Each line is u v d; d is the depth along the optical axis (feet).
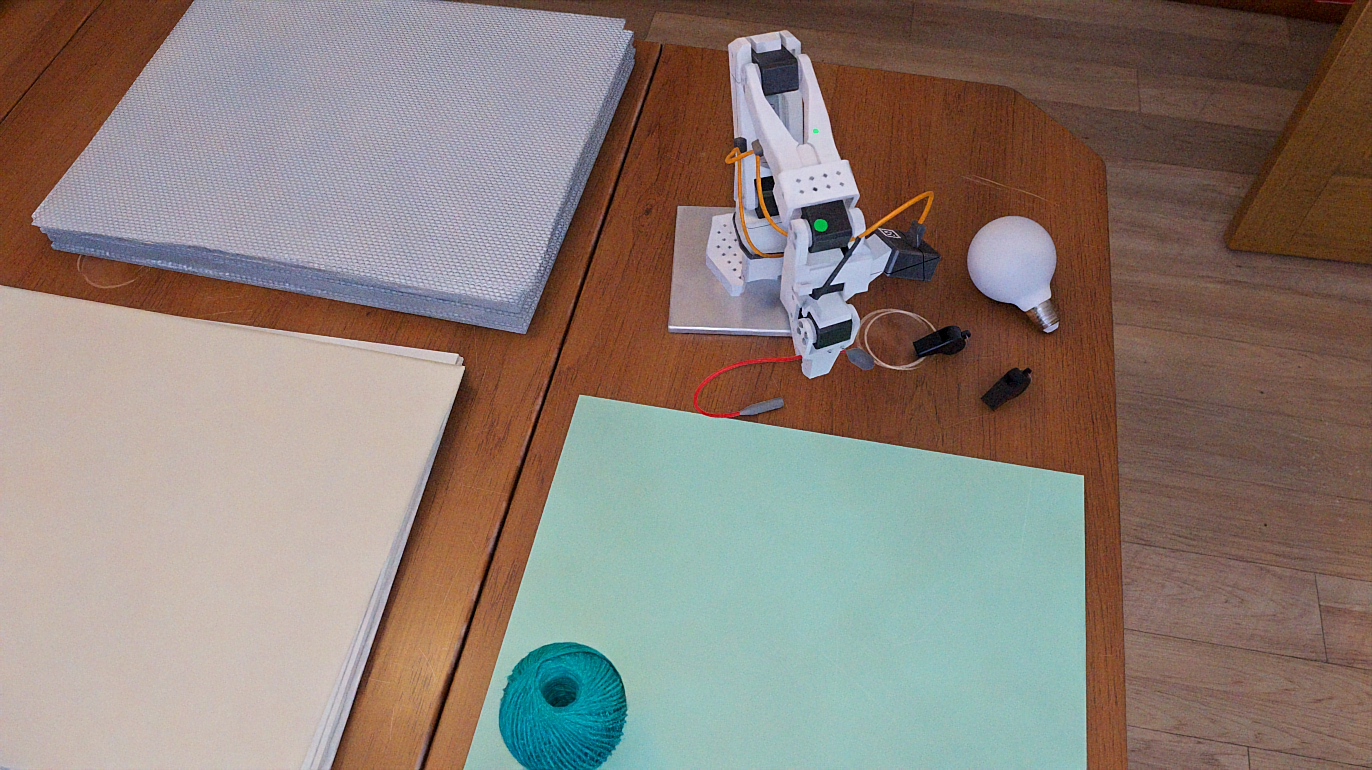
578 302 3.304
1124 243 6.741
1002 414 3.053
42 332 3.135
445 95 3.630
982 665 2.614
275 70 3.720
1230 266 6.624
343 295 3.300
